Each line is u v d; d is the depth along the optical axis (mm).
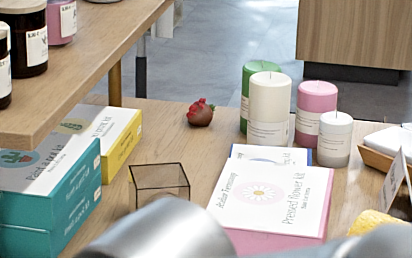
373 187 1494
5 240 1254
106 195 1445
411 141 1574
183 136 1663
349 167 1561
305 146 1634
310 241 1140
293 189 1254
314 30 4246
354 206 1432
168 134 1669
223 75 4369
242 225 1159
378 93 4203
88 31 1406
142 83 3025
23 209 1232
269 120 1530
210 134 1674
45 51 1220
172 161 1565
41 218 1231
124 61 4517
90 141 1382
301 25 4250
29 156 1328
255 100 1528
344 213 1410
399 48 4196
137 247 484
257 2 5567
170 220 502
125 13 1500
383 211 1394
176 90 4171
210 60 4563
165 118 1738
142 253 481
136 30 1427
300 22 4246
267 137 1541
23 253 1255
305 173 1300
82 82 1205
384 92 4217
